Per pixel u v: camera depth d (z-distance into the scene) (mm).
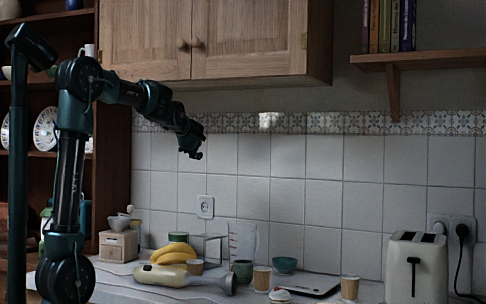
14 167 1422
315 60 1707
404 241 1374
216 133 2128
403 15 1607
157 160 2270
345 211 1874
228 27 1759
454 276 1703
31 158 2628
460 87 1699
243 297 1581
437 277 1317
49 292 1304
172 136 2232
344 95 1882
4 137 2653
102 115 2152
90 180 2440
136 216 2327
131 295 1570
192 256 1832
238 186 2081
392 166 1795
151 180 2286
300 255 1957
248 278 1698
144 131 2301
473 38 1679
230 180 2098
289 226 1978
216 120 2126
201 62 1809
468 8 1686
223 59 1768
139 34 1939
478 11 1672
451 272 1707
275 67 1677
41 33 2550
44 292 1329
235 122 2084
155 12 1903
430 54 1536
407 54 1567
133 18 1952
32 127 2624
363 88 1849
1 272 2050
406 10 1602
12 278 1427
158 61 1898
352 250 1863
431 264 1320
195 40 1783
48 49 1422
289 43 1654
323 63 1792
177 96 2228
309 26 1642
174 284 1645
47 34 2570
